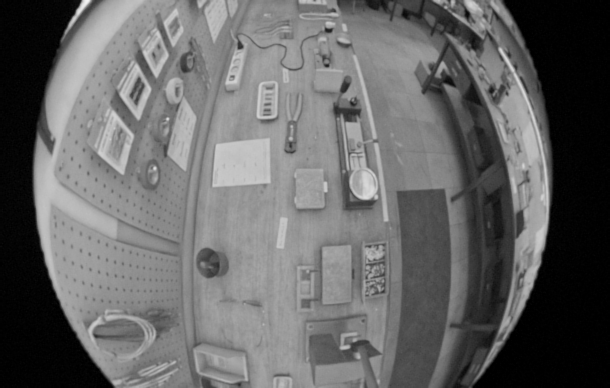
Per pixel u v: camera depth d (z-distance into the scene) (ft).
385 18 8.323
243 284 1.833
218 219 2.066
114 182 0.823
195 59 1.817
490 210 3.405
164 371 0.765
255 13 3.525
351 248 1.941
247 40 3.118
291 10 3.520
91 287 0.428
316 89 2.577
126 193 0.945
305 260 1.916
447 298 3.743
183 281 1.638
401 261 4.341
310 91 2.628
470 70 3.139
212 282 1.829
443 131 5.671
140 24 0.795
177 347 1.130
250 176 2.223
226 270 1.820
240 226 2.041
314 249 1.952
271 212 2.089
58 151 0.300
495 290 2.519
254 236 2.005
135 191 1.048
